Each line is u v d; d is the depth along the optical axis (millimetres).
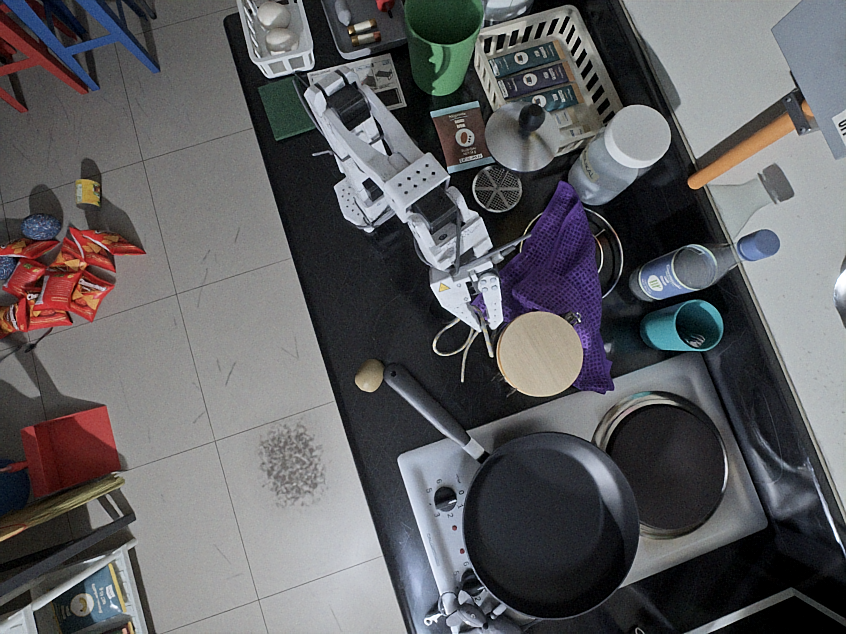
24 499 1296
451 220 335
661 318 518
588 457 513
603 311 575
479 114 604
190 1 1575
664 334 511
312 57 596
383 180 319
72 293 1410
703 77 448
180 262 1435
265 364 1397
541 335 434
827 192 364
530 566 504
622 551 485
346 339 559
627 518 491
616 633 519
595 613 521
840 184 351
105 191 1462
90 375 1374
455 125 597
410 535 528
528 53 609
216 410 1371
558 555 507
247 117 1515
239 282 1432
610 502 509
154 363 1386
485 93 615
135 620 1210
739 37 395
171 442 1353
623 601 524
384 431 545
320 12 626
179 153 1489
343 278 571
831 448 438
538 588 493
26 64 1335
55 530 1305
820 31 275
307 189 587
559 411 550
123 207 1456
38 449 1244
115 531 1220
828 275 386
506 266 569
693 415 538
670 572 531
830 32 270
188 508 1327
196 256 1440
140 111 1507
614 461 483
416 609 516
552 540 509
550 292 534
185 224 1454
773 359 466
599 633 518
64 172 1467
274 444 1362
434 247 330
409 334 563
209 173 1482
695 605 526
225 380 1385
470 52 540
